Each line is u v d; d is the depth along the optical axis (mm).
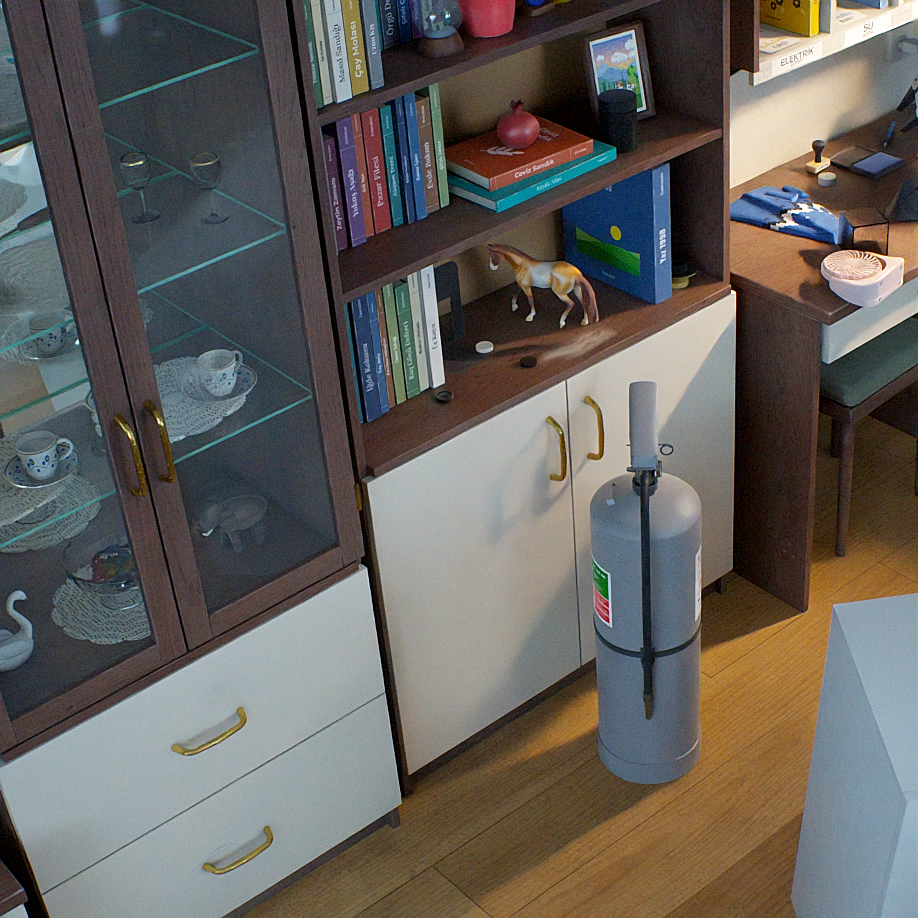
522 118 2812
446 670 3063
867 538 3714
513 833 3072
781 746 3195
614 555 2856
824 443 4042
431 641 3002
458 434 2831
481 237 2703
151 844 2678
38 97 2016
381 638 2944
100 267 2180
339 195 2642
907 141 3675
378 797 3007
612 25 3090
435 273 2953
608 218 3096
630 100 2864
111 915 2685
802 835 2669
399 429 2820
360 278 2603
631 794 3127
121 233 2176
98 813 2574
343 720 2858
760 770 3147
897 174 3535
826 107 3679
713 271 3165
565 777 3181
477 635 3079
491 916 2910
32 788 2465
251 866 2860
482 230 2707
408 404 2884
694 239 3170
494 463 2914
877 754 2156
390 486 2770
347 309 2720
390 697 3024
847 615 2284
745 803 3080
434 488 2841
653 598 2884
